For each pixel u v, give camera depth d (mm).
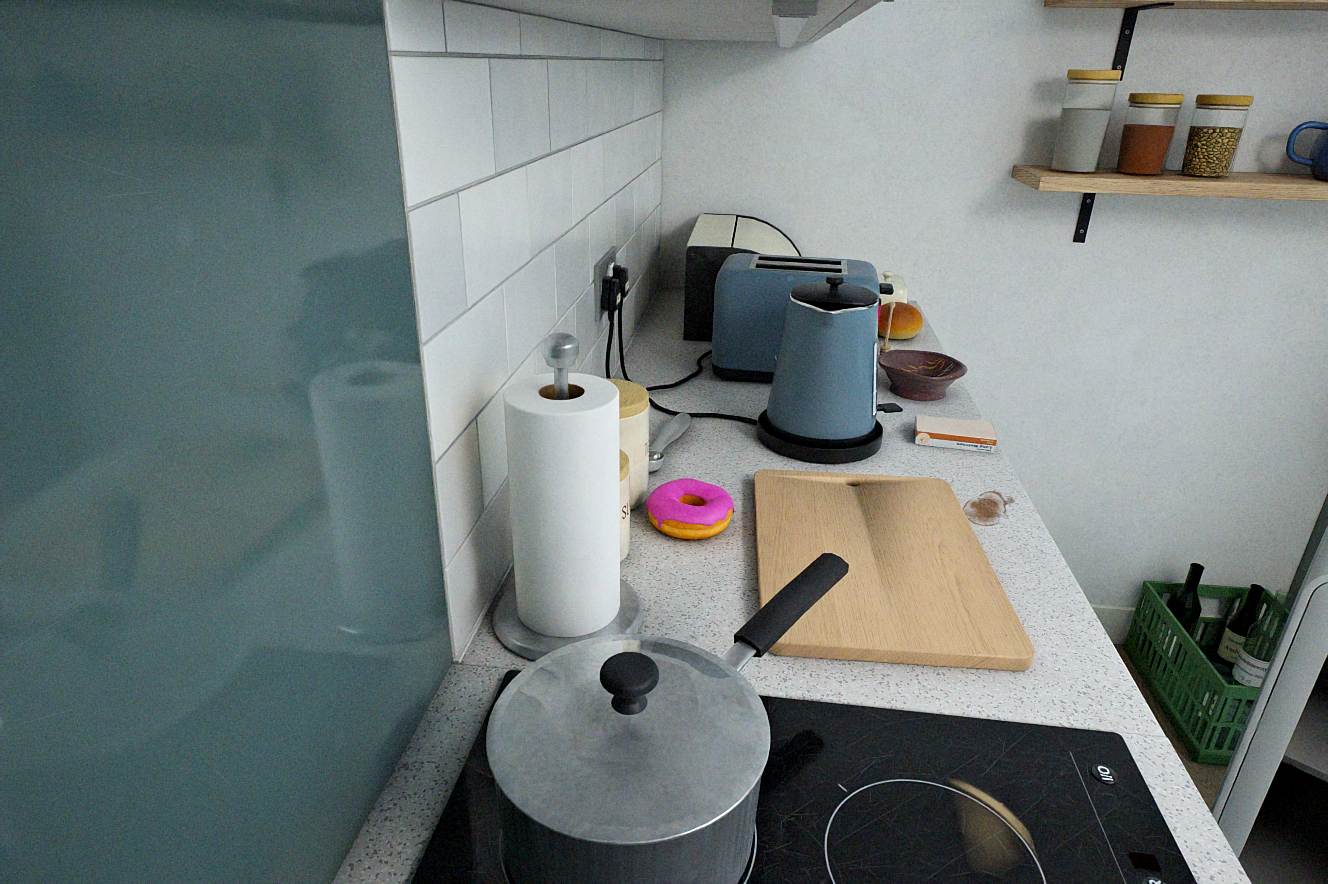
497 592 850
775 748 659
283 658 471
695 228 1725
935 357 1432
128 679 352
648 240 1765
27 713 304
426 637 682
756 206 1909
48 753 314
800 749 658
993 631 785
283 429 454
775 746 661
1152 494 2077
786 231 1924
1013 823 597
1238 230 1805
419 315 618
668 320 1756
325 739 526
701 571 895
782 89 1802
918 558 898
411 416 621
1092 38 1692
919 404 1350
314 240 471
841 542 925
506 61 771
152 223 347
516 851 518
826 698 720
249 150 408
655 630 800
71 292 309
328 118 477
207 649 403
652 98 1678
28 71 286
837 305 1099
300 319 463
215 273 389
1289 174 1728
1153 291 1878
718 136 1857
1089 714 709
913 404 1350
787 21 622
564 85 984
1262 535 2085
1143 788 631
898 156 1828
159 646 370
